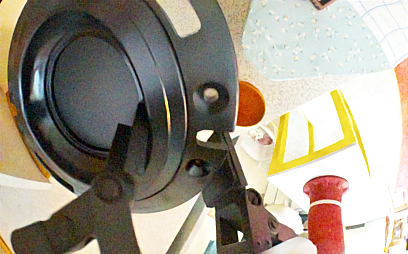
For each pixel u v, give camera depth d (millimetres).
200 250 937
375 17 84
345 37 144
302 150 1492
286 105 336
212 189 80
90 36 51
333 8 124
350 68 170
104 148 96
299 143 1453
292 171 499
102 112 80
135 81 69
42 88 56
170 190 81
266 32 207
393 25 65
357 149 311
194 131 61
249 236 53
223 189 73
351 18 116
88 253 172
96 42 56
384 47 104
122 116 82
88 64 62
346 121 388
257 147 1588
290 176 522
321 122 1177
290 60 221
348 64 169
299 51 203
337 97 494
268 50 227
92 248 184
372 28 100
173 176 78
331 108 830
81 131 86
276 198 1684
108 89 72
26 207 108
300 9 154
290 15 169
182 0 254
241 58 309
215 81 50
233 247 56
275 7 170
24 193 116
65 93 69
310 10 147
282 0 157
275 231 65
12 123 109
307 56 201
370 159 1071
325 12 136
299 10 156
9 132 84
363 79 734
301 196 579
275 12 176
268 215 72
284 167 550
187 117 58
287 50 212
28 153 141
